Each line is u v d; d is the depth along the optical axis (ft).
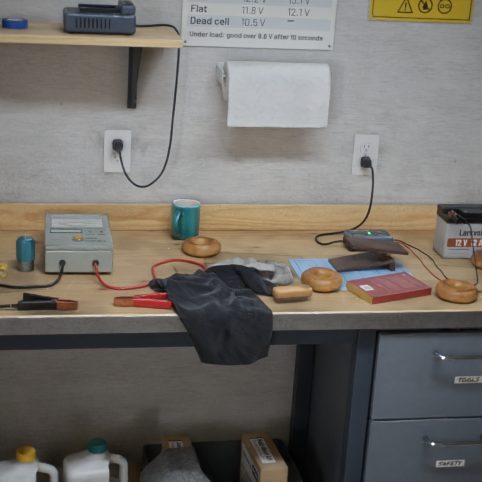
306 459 10.935
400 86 10.186
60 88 9.648
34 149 9.780
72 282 8.770
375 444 8.989
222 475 10.422
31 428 10.638
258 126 9.623
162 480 9.416
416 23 10.021
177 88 9.829
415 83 10.202
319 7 9.805
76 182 9.942
